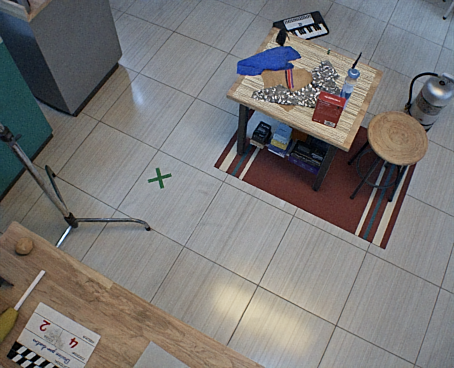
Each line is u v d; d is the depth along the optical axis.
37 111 2.396
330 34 3.139
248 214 2.473
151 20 3.171
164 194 2.519
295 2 3.293
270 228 2.437
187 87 2.881
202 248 2.375
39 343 1.419
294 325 2.195
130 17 3.185
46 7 2.056
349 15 3.242
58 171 2.575
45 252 1.573
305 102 2.059
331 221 2.455
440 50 3.106
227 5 3.258
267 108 2.066
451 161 2.661
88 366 1.395
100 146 2.660
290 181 2.566
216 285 2.283
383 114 2.190
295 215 2.474
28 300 1.489
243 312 2.221
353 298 2.261
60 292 1.506
